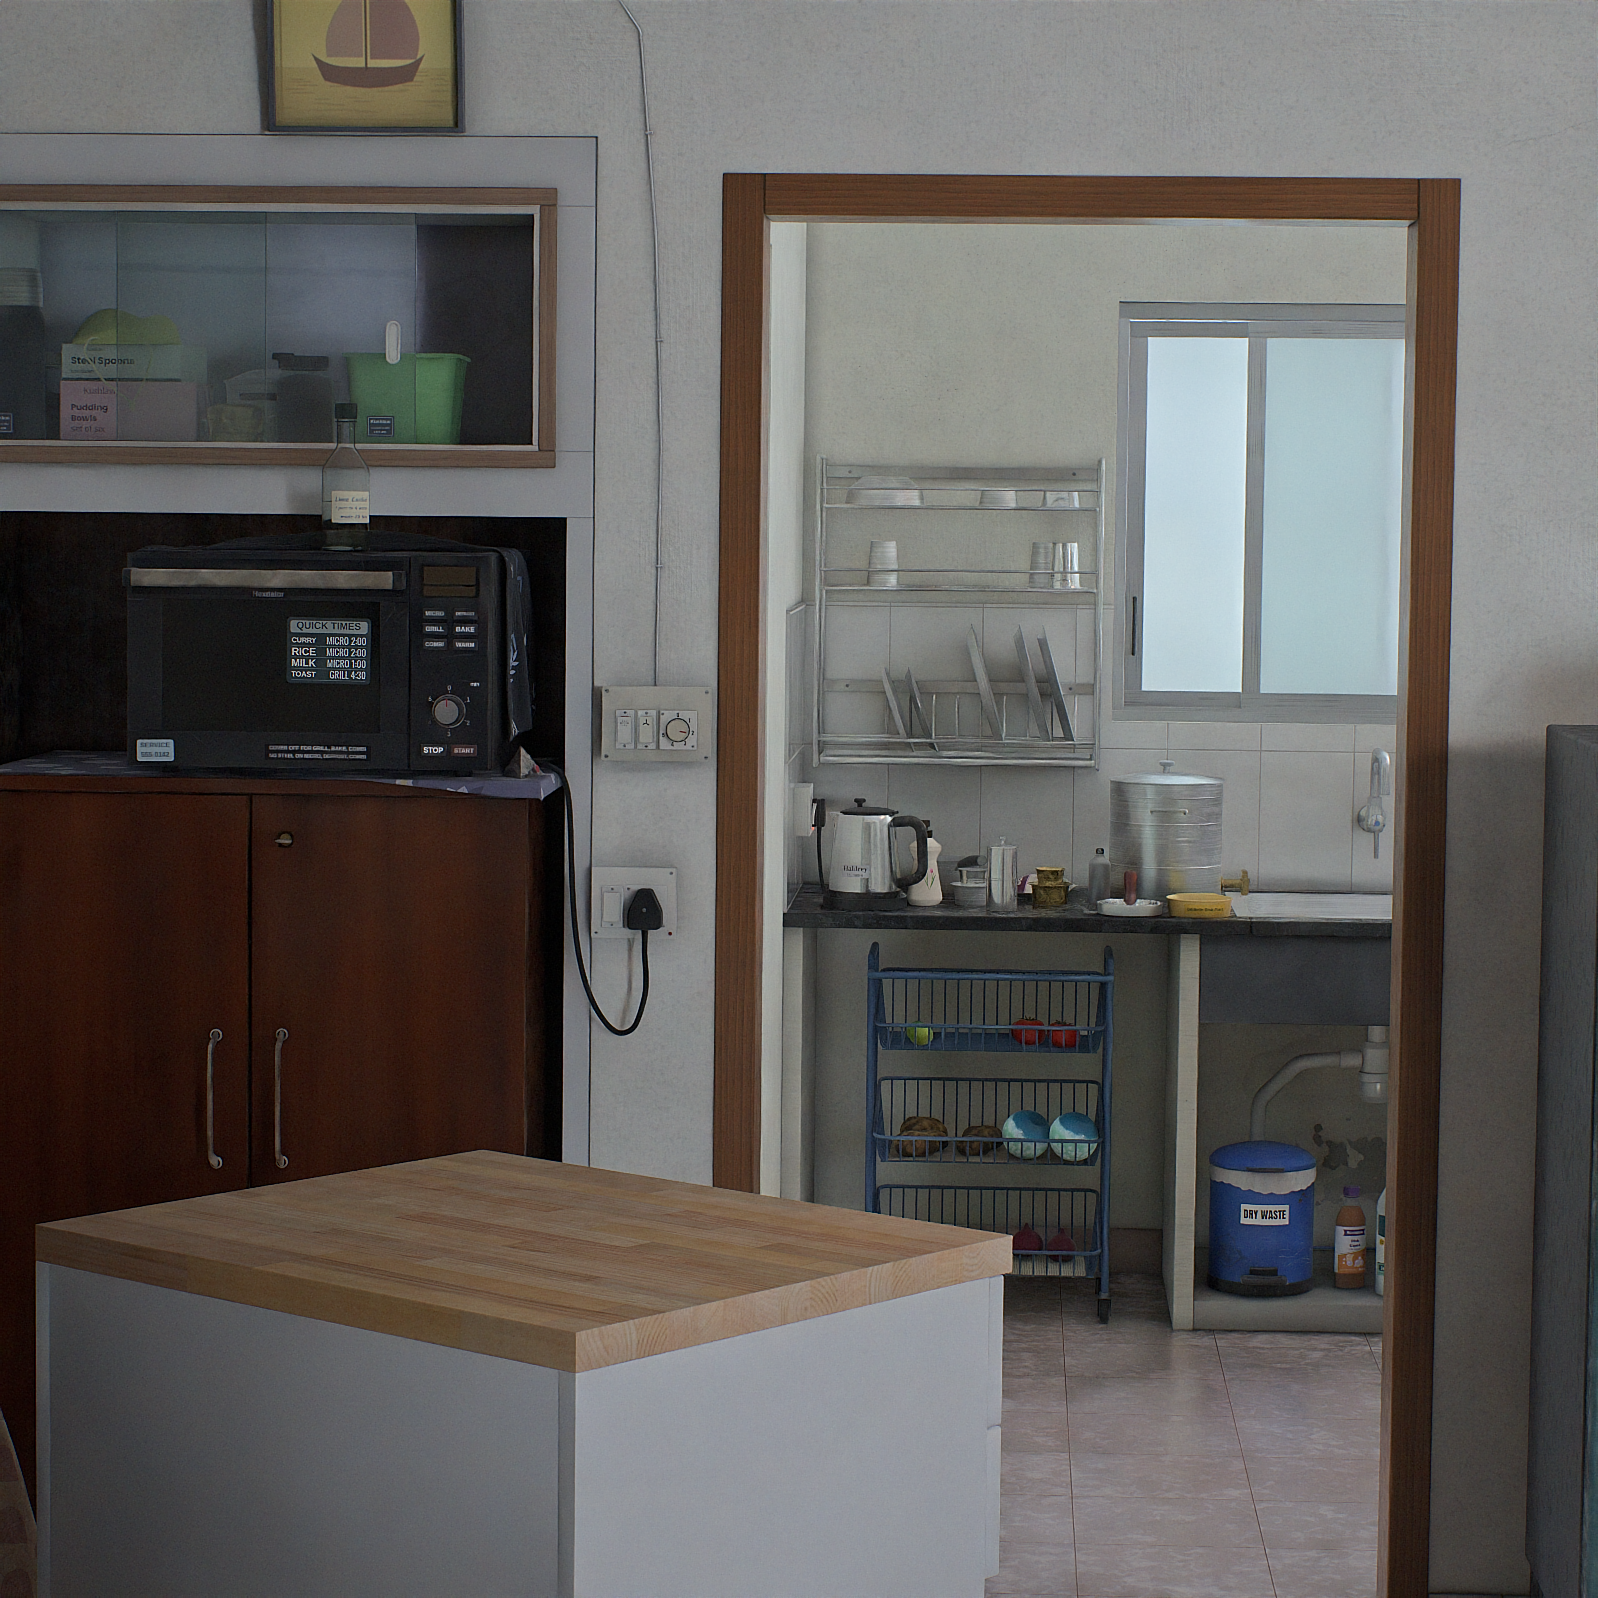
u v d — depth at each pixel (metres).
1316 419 8.550
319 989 5.626
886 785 8.596
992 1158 8.127
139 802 5.607
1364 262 8.468
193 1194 5.641
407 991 5.620
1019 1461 6.953
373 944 5.617
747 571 5.728
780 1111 8.048
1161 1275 8.627
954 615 8.561
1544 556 5.672
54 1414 4.062
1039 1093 8.636
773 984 7.741
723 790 5.753
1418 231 5.644
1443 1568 5.788
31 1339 5.681
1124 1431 7.184
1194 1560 6.318
